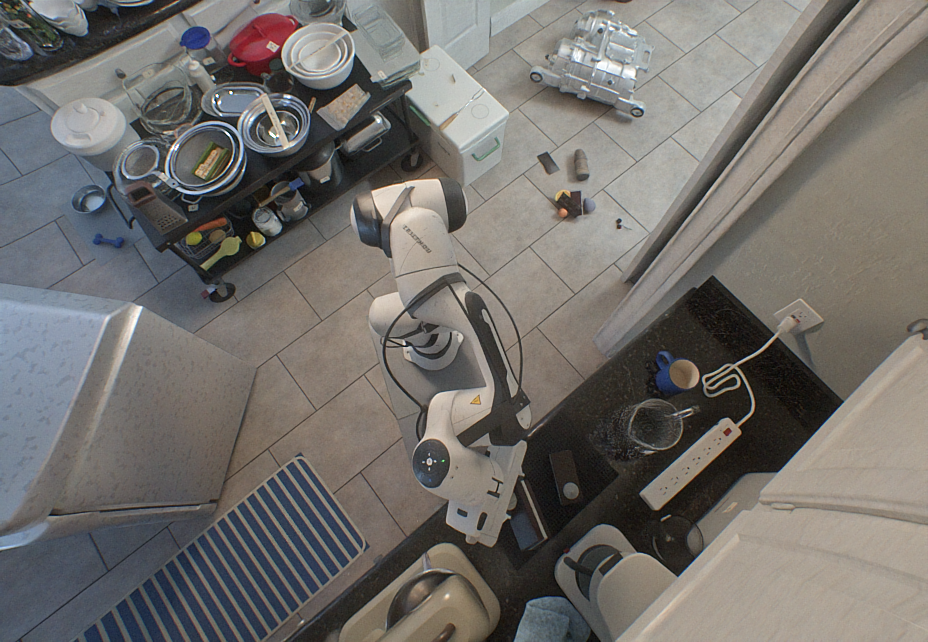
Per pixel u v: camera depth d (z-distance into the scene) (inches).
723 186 43.91
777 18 117.62
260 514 83.09
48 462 49.83
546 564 47.99
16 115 110.48
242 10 80.27
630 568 36.22
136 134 78.10
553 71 103.38
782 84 51.81
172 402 67.00
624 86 101.73
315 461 86.00
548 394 89.19
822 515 25.92
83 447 53.46
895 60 28.08
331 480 84.95
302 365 91.52
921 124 29.63
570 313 94.13
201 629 77.63
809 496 27.11
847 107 31.73
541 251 98.43
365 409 88.75
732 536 29.56
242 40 78.83
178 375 67.53
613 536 47.27
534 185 103.44
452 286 32.83
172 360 65.81
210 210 74.90
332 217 101.47
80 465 52.94
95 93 75.36
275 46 78.65
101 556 81.56
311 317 94.53
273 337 93.34
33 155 107.24
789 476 30.54
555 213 101.16
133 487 61.36
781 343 50.75
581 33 107.15
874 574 19.63
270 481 84.79
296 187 86.97
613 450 51.35
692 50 114.67
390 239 35.37
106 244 100.02
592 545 47.04
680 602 28.06
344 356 91.96
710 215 47.25
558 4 119.70
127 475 60.01
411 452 85.78
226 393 80.66
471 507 34.10
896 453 24.70
